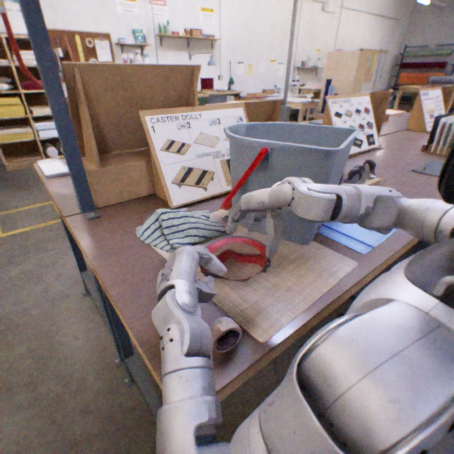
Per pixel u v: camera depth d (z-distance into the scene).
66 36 3.996
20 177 3.732
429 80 9.252
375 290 0.225
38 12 0.636
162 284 0.419
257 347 0.465
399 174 1.249
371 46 8.826
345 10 7.459
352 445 0.159
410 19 9.496
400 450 0.139
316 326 1.569
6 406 1.190
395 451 0.143
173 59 5.203
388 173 1.261
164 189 0.903
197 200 0.953
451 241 0.241
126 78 0.851
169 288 0.401
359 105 1.576
